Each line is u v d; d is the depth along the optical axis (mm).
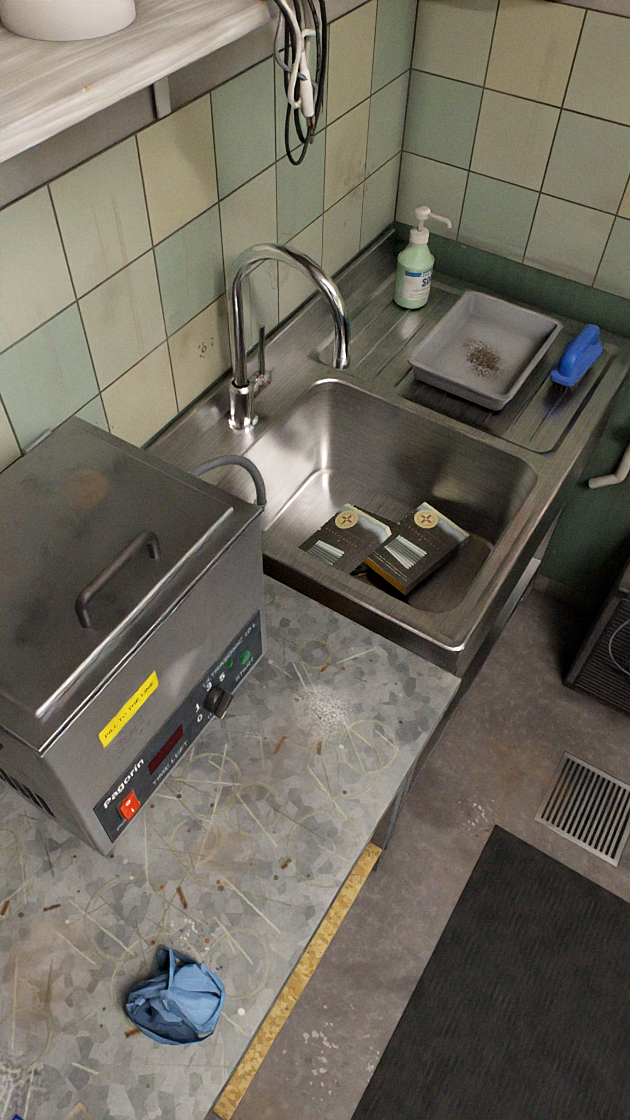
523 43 1304
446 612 1126
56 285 927
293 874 916
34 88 569
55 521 816
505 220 1529
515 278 1603
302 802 969
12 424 965
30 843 931
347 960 1620
